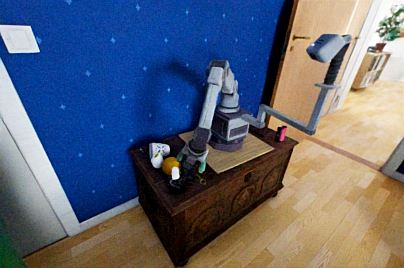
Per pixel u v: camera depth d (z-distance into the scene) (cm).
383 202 144.6
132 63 92.6
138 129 110.0
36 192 91.3
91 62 82.2
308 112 198.7
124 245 109.1
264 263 103.5
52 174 90.8
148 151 105.6
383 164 187.4
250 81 153.1
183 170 84.5
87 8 73.8
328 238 117.5
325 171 174.5
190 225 87.1
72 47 76.1
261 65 152.9
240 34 125.9
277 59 162.5
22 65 69.7
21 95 73.0
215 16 109.0
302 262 104.7
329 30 154.6
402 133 249.1
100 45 81.5
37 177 87.5
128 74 93.6
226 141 103.4
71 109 85.2
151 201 102.2
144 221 123.0
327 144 216.3
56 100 80.4
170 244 94.3
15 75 69.7
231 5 112.3
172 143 113.8
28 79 72.3
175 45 101.9
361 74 403.6
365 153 203.6
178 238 84.9
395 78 529.2
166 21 93.8
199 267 100.5
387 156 200.1
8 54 66.4
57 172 93.0
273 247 111.3
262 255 107.1
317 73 174.1
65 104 83.0
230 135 101.0
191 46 107.9
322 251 110.4
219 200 93.9
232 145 104.3
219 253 107.2
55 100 80.2
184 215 79.9
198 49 111.5
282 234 118.7
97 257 103.0
